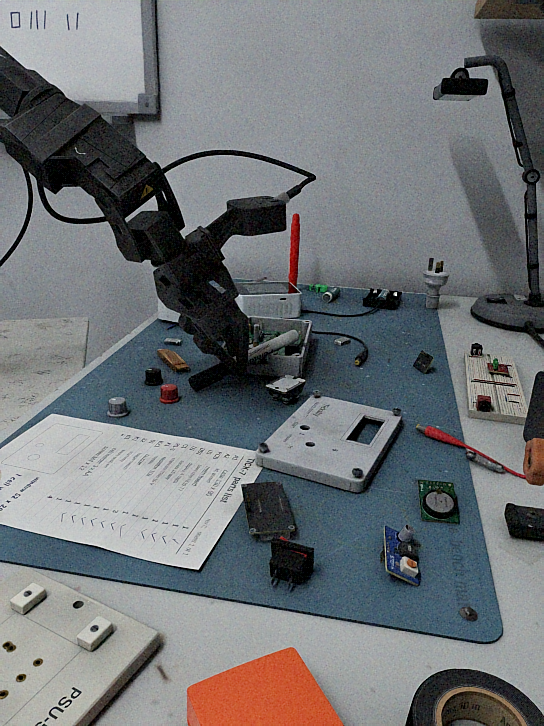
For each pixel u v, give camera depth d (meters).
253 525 0.390
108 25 0.939
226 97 0.957
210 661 0.304
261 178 0.994
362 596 0.347
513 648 0.319
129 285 1.112
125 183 0.479
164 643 0.314
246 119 0.964
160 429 0.525
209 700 0.259
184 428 0.528
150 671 0.298
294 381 0.588
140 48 0.943
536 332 0.777
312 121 0.947
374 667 0.305
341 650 0.314
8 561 0.365
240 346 0.577
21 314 1.179
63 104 0.489
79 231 1.090
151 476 0.453
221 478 0.455
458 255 0.981
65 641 0.300
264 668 0.275
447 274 0.881
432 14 0.863
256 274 1.058
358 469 0.444
